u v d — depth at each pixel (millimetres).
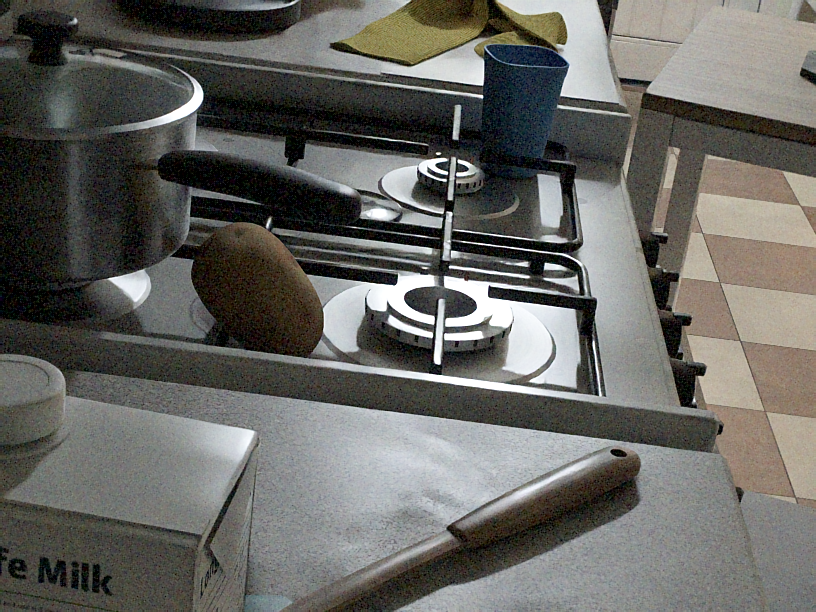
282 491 652
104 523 349
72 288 881
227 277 813
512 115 1151
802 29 1749
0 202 790
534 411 760
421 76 1288
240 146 1180
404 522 640
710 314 3120
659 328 962
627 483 693
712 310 3141
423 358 861
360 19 1455
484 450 706
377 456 689
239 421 704
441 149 1233
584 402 758
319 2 1500
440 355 795
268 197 727
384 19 1424
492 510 634
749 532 1876
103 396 710
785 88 1485
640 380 879
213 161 756
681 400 969
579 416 759
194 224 1019
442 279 937
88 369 764
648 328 949
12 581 356
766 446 2611
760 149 1391
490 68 1153
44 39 826
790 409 2756
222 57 1282
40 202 791
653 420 758
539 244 1023
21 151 777
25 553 353
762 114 1386
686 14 4650
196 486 369
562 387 859
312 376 758
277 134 1123
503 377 855
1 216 794
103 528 347
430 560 604
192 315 888
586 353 904
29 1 1369
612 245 1077
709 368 2877
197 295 915
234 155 762
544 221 1105
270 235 841
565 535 646
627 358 905
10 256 804
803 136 1370
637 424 759
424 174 1116
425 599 591
